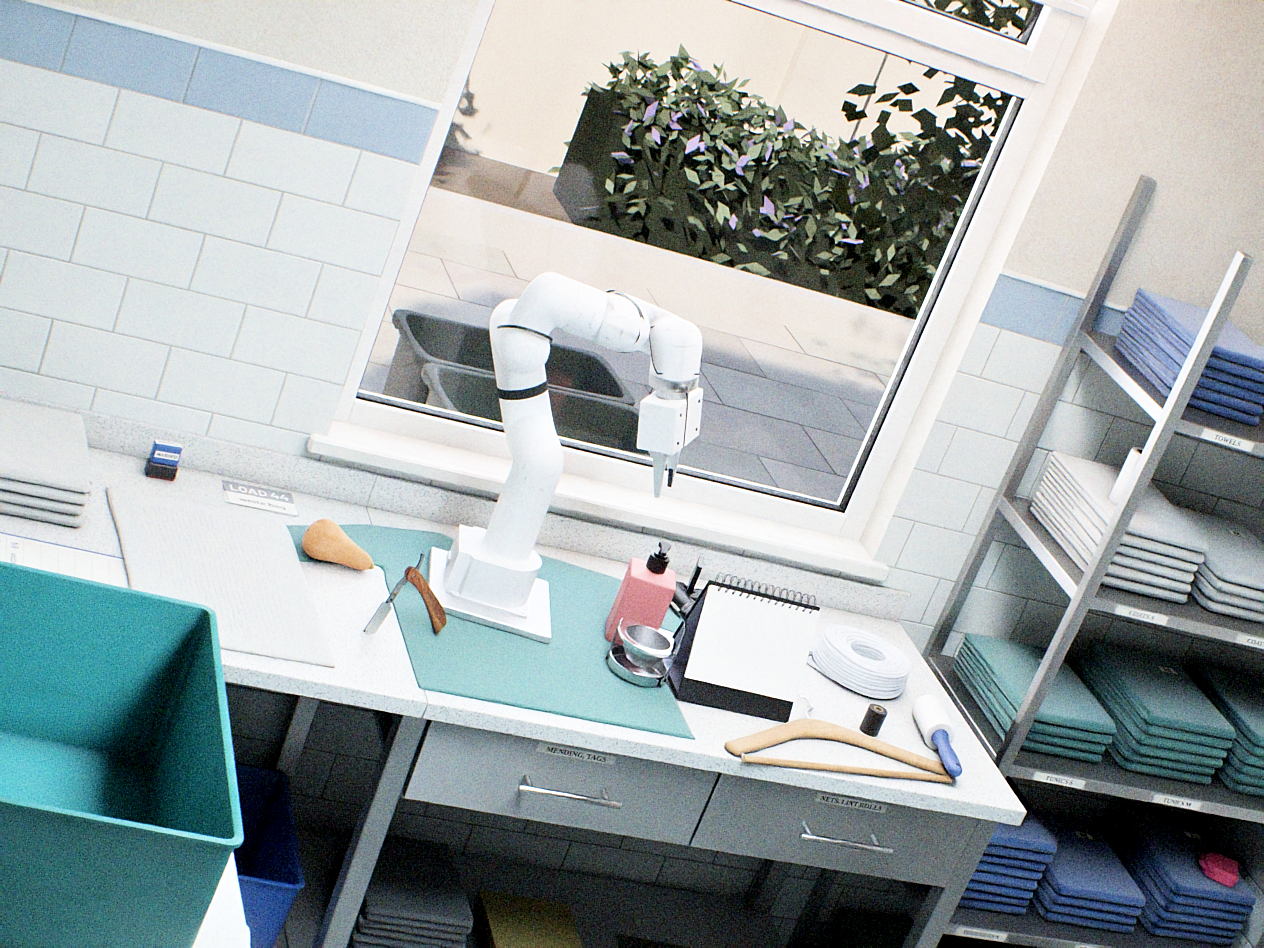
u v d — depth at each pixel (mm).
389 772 3463
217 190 3560
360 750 4166
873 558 4281
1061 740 4188
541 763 3530
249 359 3722
